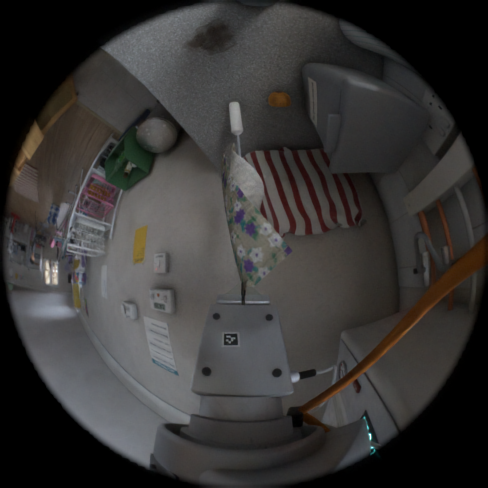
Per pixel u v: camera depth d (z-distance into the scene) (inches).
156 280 22.28
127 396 13.78
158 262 21.26
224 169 7.68
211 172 22.80
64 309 43.93
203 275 19.23
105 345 29.75
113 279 29.30
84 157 26.93
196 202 22.35
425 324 2.60
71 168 25.92
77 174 32.06
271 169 14.77
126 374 22.20
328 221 13.03
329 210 12.67
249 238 6.15
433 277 3.77
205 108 9.56
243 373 2.45
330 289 13.80
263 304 4.95
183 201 23.53
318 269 14.73
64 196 37.52
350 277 13.22
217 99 8.72
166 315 20.21
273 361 2.74
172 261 21.65
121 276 27.46
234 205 6.45
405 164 6.22
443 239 3.13
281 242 5.89
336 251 14.38
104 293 31.39
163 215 24.78
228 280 17.92
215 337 3.40
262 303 4.92
